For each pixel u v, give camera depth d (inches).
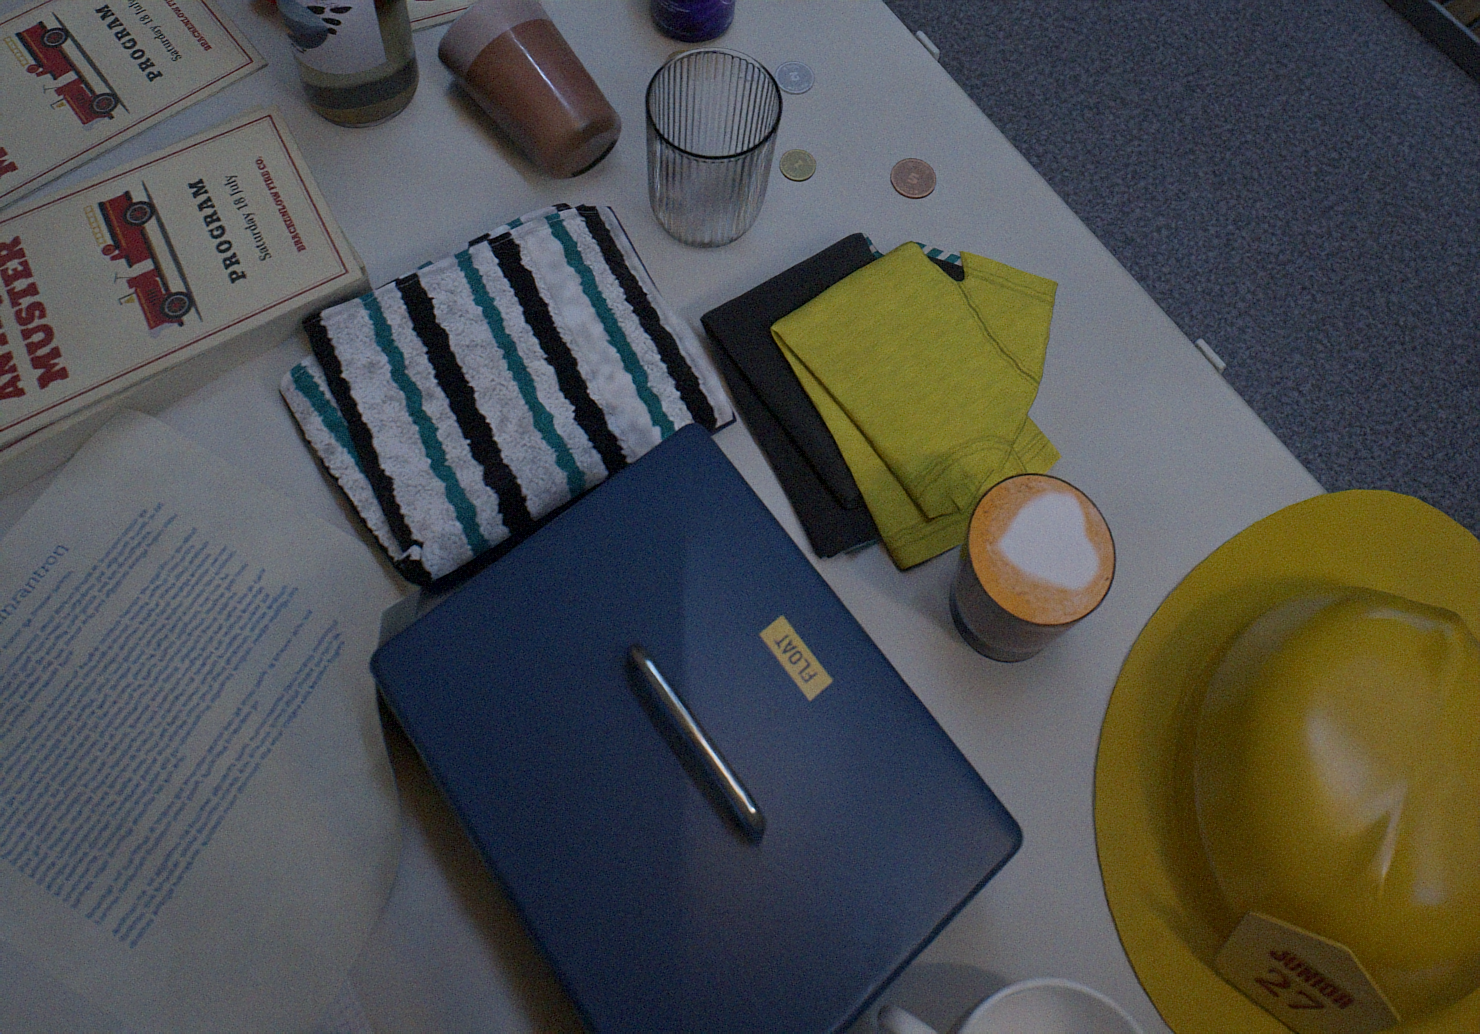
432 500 29.71
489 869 24.50
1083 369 34.94
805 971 23.57
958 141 38.73
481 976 25.96
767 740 25.66
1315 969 25.09
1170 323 36.05
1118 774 29.09
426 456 30.52
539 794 24.70
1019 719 29.77
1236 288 70.76
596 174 36.73
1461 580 32.45
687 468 28.57
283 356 32.74
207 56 37.40
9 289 31.43
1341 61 80.89
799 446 32.01
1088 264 36.81
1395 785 25.82
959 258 36.34
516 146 36.97
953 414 32.90
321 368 31.84
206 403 31.86
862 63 40.00
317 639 29.10
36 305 31.28
